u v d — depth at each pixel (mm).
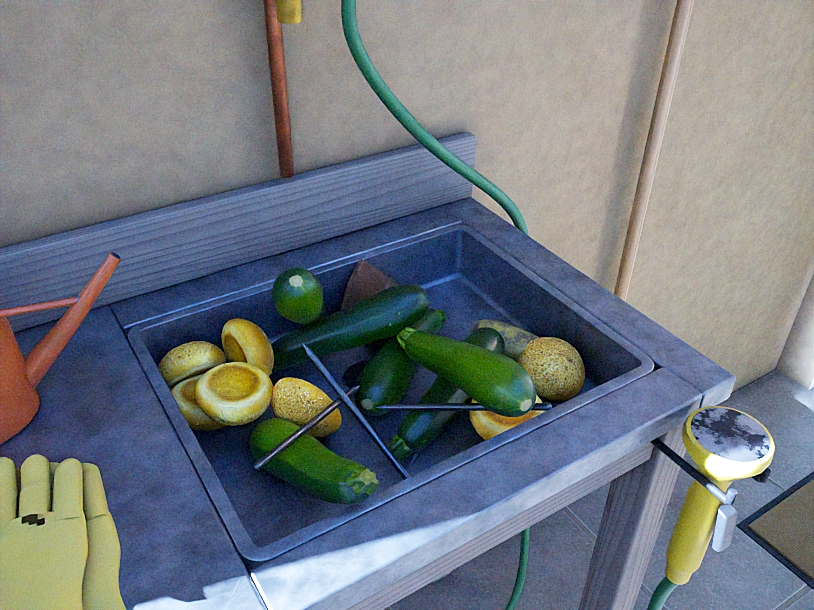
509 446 647
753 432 673
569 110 1073
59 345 656
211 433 755
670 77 1087
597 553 924
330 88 845
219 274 859
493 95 981
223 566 547
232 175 834
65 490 582
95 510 576
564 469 628
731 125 1312
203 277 854
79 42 682
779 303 1802
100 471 618
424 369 839
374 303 802
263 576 540
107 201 772
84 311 654
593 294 836
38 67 674
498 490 607
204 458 632
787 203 1568
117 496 598
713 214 1430
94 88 709
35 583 516
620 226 1286
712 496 701
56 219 753
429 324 852
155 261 810
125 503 592
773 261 1670
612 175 1202
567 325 830
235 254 861
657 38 1096
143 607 519
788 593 1451
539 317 870
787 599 1443
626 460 751
